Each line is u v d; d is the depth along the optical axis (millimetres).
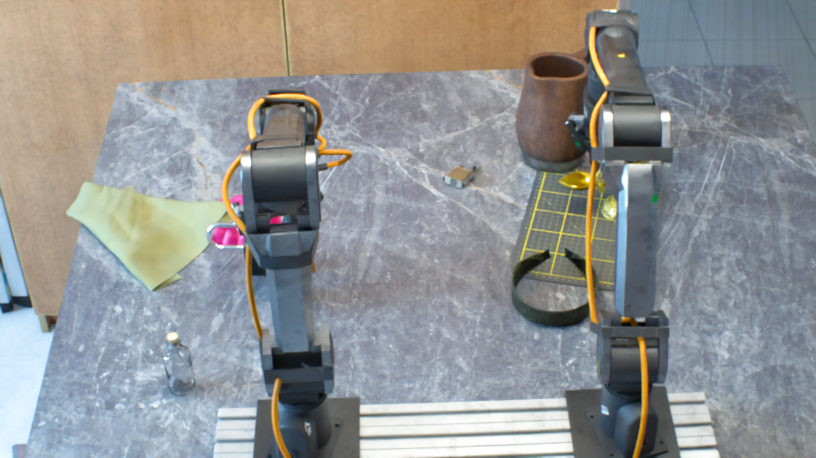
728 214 2112
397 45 2569
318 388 1611
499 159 2237
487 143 2273
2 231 2987
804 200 2136
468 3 2511
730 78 2418
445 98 2381
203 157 2261
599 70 1674
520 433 1720
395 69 2605
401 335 1916
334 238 2087
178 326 1940
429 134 2297
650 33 4046
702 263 2021
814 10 4152
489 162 2231
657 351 1603
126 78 2603
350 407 1747
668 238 2069
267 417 1736
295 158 1442
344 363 1875
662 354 1599
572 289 1983
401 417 1739
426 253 2055
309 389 1611
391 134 2299
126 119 2356
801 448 1727
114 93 2625
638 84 1657
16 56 2562
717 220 2101
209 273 2029
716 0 4202
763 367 1846
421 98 2383
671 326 1916
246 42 2557
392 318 1944
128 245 2052
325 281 2010
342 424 1724
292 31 2544
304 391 1614
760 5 4176
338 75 2448
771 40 4010
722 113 2331
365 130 2310
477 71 2448
